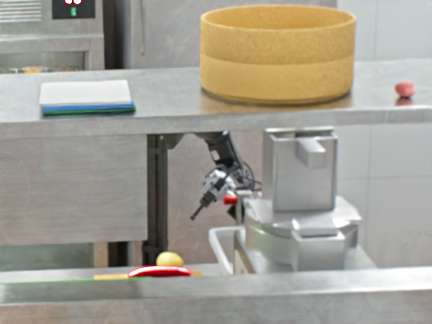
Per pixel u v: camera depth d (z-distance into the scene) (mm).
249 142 3863
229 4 3731
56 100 1931
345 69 1965
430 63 2212
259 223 2374
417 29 4593
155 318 2135
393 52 4616
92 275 2917
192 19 3742
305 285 2157
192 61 3781
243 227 3947
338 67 1948
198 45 3766
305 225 2305
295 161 2393
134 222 2155
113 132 1888
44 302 2122
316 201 2418
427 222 4823
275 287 2153
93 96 1952
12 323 2130
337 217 2374
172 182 3895
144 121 1884
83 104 1917
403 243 4847
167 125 1887
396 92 1960
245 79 1946
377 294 2133
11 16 3948
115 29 4418
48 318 2129
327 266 2298
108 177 2129
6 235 2156
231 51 1951
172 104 1957
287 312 2138
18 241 2160
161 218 3081
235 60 1949
